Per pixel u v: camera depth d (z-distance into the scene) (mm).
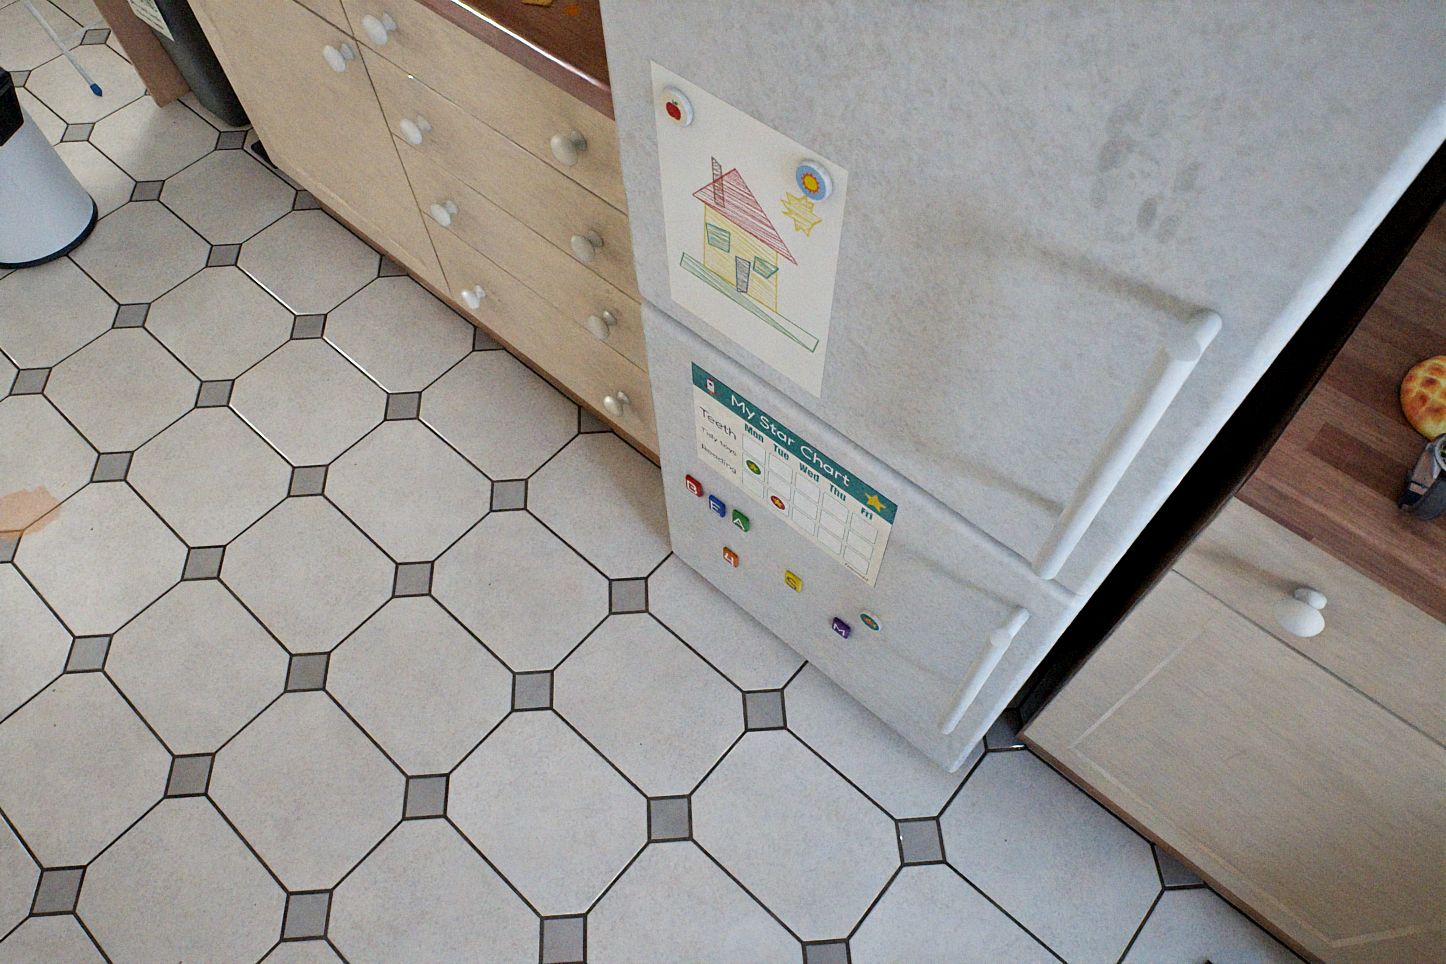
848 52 655
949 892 1438
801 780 1525
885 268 780
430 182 1533
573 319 1517
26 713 1599
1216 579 891
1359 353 805
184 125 2355
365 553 1744
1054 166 603
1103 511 799
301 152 1890
